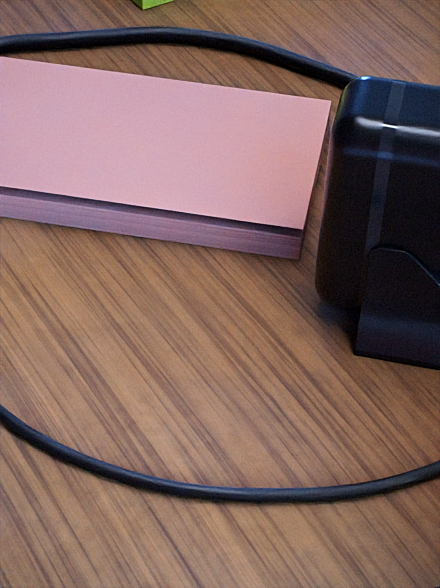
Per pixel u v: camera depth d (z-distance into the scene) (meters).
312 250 0.469
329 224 0.418
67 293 0.449
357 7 0.582
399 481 0.394
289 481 0.397
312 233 0.475
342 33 0.567
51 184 0.469
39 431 0.406
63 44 0.547
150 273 0.458
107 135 0.493
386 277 0.421
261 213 0.463
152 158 0.484
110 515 0.385
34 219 0.473
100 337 0.435
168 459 0.401
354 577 0.374
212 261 0.463
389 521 0.388
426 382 0.427
